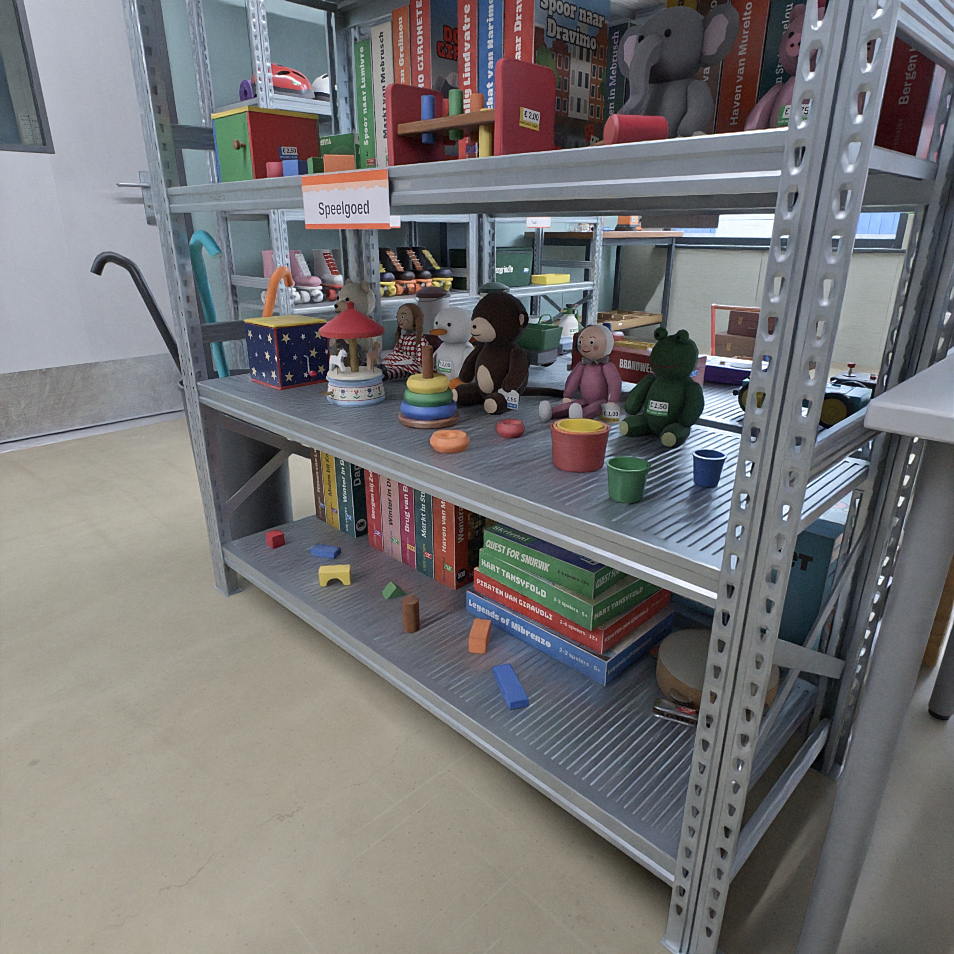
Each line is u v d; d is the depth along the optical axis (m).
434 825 1.035
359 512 1.659
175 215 1.373
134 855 0.985
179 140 1.356
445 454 1.015
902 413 0.539
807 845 1.002
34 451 2.763
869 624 1.051
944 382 0.617
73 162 2.773
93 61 2.734
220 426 1.576
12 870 0.962
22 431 2.888
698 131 0.886
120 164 2.896
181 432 3.019
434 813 1.056
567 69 1.038
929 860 0.978
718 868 0.771
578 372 1.228
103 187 2.872
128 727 1.238
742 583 0.655
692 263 5.125
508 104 0.846
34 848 0.997
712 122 1.078
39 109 2.646
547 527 0.835
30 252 2.747
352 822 1.040
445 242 4.095
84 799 1.082
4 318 2.741
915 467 0.950
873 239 4.281
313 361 1.450
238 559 1.577
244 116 1.222
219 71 2.978
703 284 5.106
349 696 1.320
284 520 1.852
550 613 1.196
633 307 5.581
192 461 2.645
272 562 1.552
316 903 0.916
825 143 0.511
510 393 1.212
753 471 0.617
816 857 0.983
